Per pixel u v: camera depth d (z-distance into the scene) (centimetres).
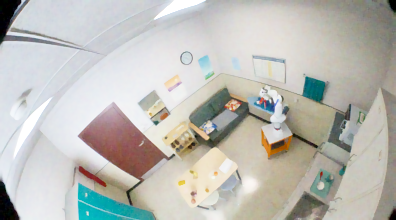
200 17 225.1
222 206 196.0
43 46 11.2
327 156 118.8
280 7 110.2
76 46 31.7
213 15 202.4
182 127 282.1
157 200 239.3
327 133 136.3
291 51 143.3
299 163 196.9
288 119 230.4
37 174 54.0
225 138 311.1
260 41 173.6
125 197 242.5
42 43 9.7
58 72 36.8
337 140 99.0
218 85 326.1
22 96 11.2
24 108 12.5
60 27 12.8
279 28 133.9
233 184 183.8
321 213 72.8
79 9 13.7
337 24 66.6
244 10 152.3
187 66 255.0
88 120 169.5
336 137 102.0
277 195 174.2
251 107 311.9
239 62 243.5
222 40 235.5
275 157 228.9
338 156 100.9
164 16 114.4
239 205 187.4
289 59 154.3
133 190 274.1
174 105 271.2
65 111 135.6
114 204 140.8
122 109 206.0
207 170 189.0
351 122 81.0
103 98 177.7
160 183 272.4
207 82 301.5
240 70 257.0
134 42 176.7
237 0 146.0
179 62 241.2
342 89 105.1
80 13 15.5
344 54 80.2
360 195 20.5
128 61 183.6
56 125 126.5
